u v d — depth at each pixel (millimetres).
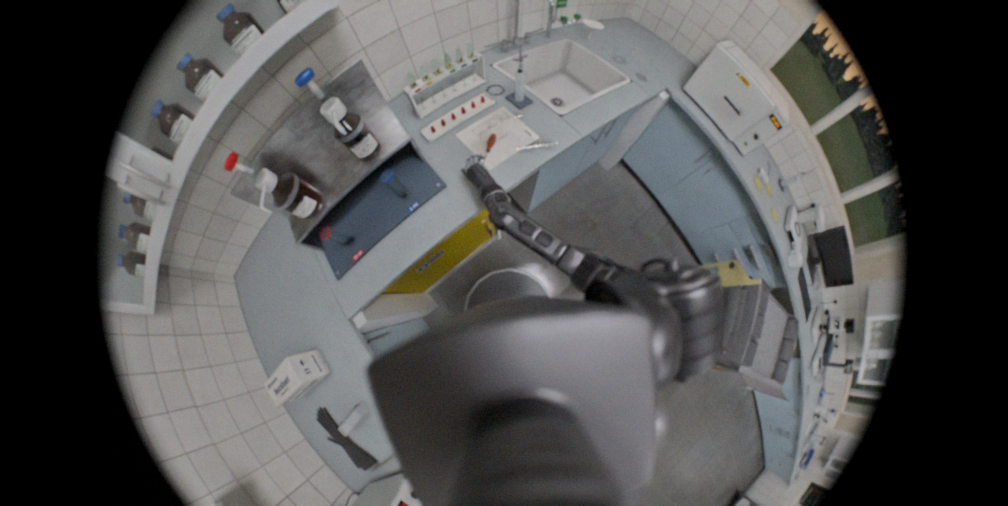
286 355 617
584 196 1637
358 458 537
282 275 670
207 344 347
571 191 1645
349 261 659
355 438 567
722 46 406
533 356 106
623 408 100
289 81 383
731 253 1089
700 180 1051
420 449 97
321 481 430
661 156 1227
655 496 1132
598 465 50
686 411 1322
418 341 109
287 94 414
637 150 1384
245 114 325
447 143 732
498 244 1590
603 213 1615
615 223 1601
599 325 108
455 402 103
